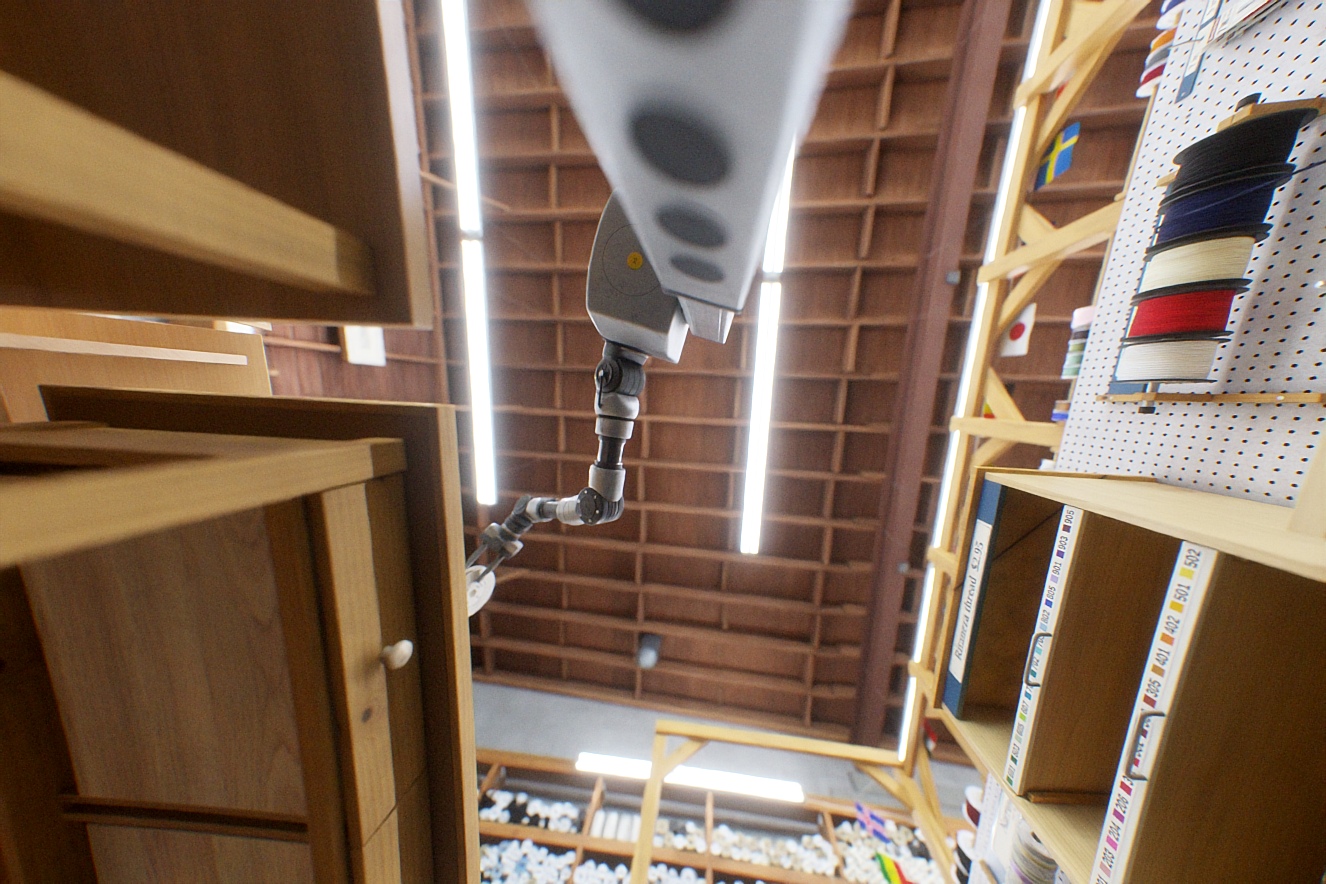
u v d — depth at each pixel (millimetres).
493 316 4602
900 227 4001
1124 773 603
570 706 5238
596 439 4933
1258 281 781
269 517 401
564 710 5174
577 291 4627
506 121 4405
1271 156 706
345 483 428
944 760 4701
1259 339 773
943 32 3681
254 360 812
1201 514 640
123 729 513
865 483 4518
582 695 5355
